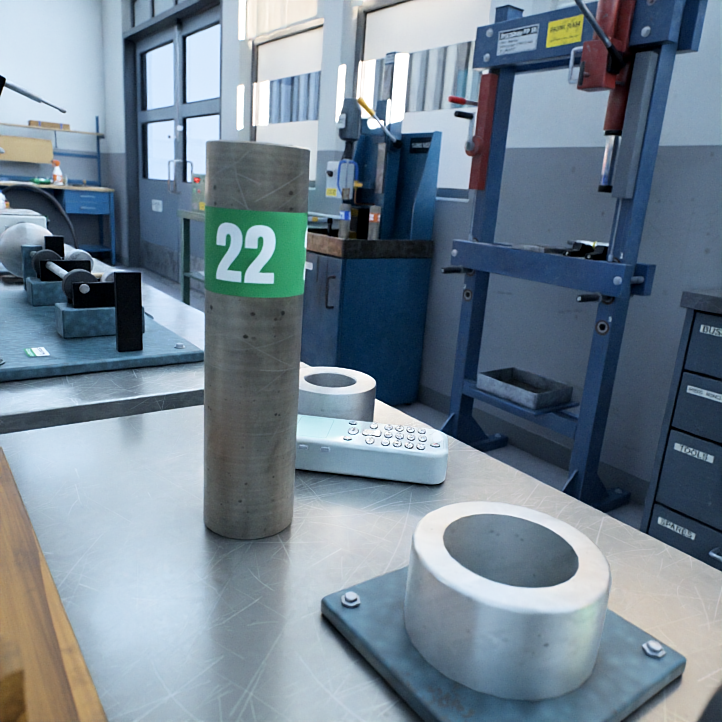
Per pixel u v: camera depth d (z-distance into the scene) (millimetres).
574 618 220
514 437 2801
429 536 258
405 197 3156
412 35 3262
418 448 403
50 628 238
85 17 7105
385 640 250
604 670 243
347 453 405
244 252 288
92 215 7681
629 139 1808
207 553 314
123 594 278
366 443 406
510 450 2760
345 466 407
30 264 869
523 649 220
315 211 3951
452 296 3035
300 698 229
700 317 1561
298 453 409
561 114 2448
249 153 276
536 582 279
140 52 6669
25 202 7222
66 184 7167
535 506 388
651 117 1803
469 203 2886
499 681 225
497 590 225
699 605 302
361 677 241
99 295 656
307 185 301
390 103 3023
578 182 2417
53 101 7130
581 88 1826
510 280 2735
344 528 346
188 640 254
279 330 303
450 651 231
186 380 580
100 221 7685
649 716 233
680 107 2080
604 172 1948
